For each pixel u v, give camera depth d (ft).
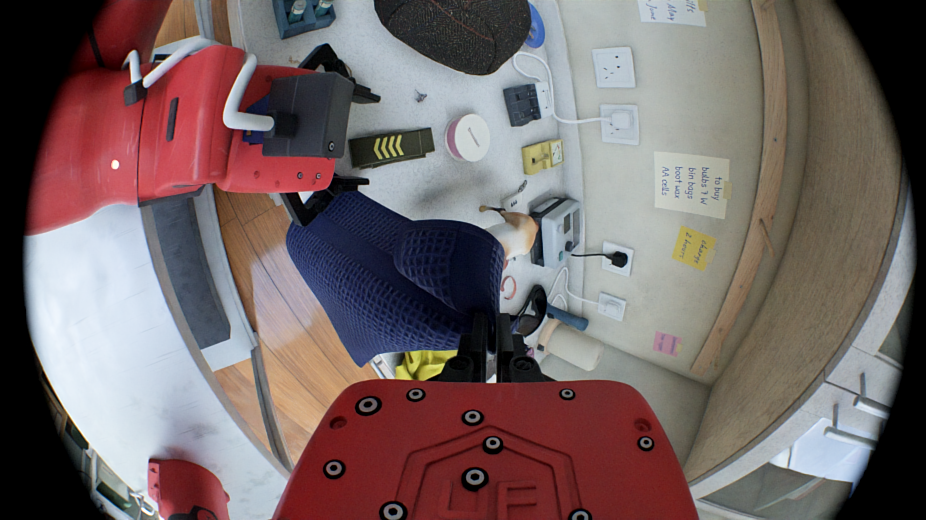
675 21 0.876
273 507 1.049
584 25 1.299
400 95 1.031
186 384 0.698
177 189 0.294
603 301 2.481
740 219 1.207
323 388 4.032
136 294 0.504
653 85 1.247
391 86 0.989
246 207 2.672
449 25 0.739
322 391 4.027
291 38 0.639
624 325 2.445
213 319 2.026
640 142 1.534
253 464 0.962
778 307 0.925
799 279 0.706
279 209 3.002
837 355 0.245
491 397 0.237
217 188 2.325
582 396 0.227
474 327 0.445
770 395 0.665
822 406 0.266
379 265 0.720
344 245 0.803
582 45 1.407
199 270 1.850
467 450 0.181
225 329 2.143
